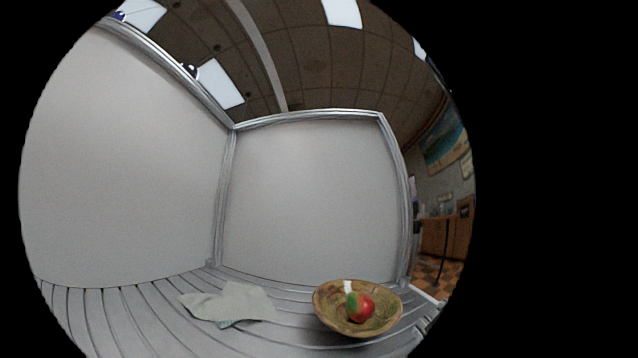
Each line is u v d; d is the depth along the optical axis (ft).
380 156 0.917
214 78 4.841
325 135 1.371
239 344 0.337
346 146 1.200
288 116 1.570
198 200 1.500
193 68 1.906
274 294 0.958
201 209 1.547
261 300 0.841
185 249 1.252
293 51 2.734
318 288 0.710
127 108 0.541
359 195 1.035
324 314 0.393
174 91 0.946
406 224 0.533
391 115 3.210
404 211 0.605
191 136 1.331
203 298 0.702
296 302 0.782
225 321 0.526
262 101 6.634
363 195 1.007
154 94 0.739
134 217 0.744
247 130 2.046
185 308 0.586
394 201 0.745
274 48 2.796
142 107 0.676
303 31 1.469
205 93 1.280
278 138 1.714
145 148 0.818
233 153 2.036
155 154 0.927
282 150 1.642
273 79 1.047
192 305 0.598
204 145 1.560
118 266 0.507
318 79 3.954
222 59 3.598
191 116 1.276
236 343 0.343
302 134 1.543
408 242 0.447
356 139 1.129
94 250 0.344
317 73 3.597
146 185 0.866
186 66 1.756
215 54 3.241
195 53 2.976
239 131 2.098
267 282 1.229
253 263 1.465
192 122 1.310
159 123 0.901
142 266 0.725
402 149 4.924
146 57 0.418
